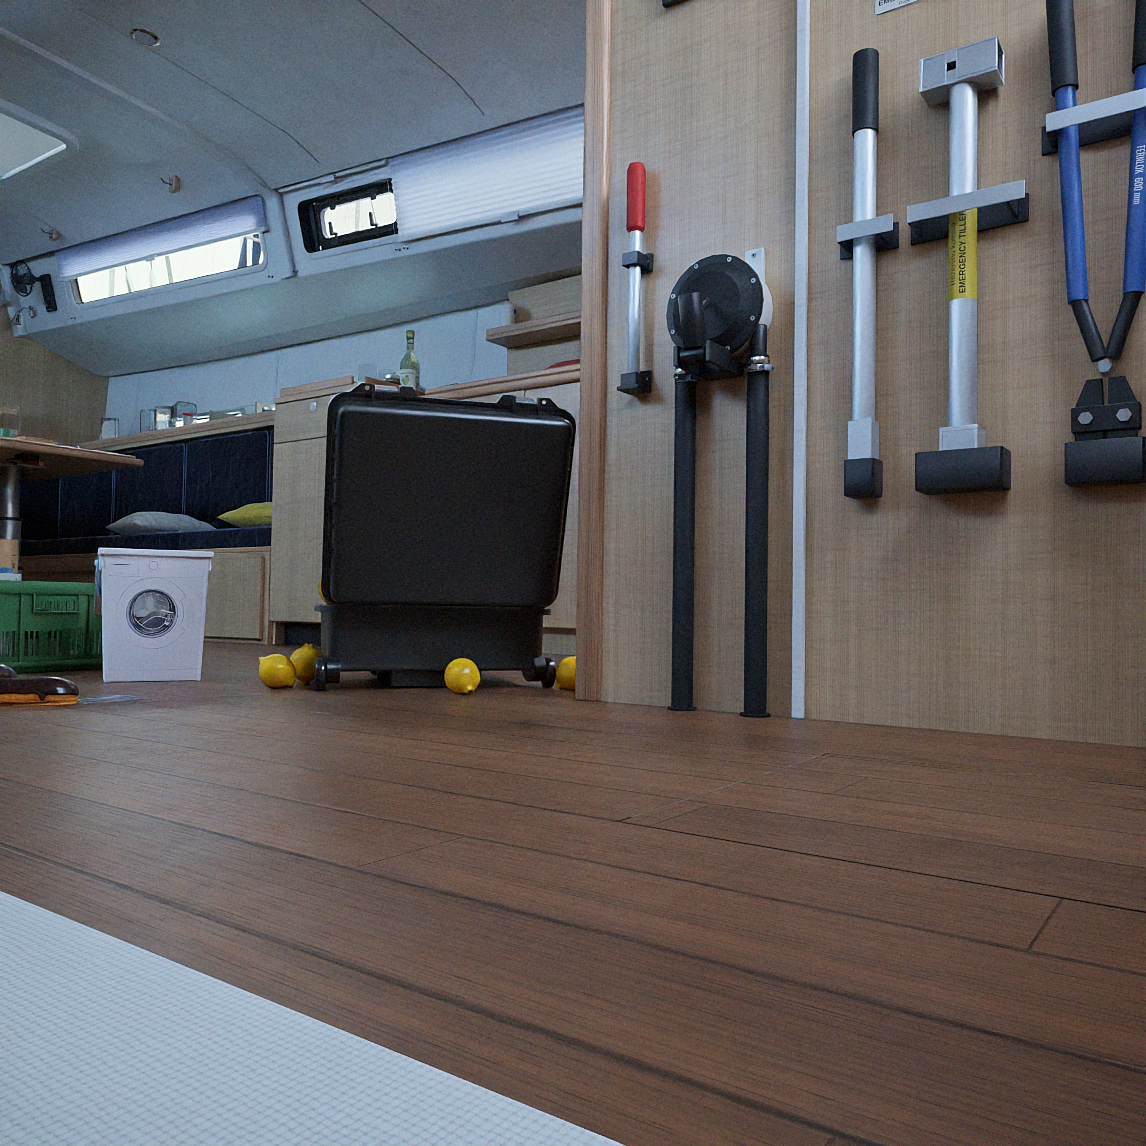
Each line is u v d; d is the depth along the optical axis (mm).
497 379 3169
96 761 900
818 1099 298
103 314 4725
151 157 3854
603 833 644
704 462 1457
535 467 1620
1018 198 1150
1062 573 1164
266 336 4587
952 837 648
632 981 390
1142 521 1116
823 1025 351
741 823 681
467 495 1602
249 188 3942
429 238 3623
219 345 4778
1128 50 1142
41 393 5209
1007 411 1207
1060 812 735
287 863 558
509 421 1585
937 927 463
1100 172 1155
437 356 4155
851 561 1318
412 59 3081
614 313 1564
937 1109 293
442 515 1600
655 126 1530
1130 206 1109
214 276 4254
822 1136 277
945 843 631
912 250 1284
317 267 3942
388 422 1531
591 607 1554
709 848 608
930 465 1207
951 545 1241
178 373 5207
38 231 4621
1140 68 1107
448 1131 276
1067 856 602
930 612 1254
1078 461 1122
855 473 1276
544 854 587
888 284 1301
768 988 385
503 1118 283
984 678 1212
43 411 5217
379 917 465
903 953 427
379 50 3050
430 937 438
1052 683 1166
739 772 893
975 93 1211
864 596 1306
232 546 3612
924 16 1285
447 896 500
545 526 1657
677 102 1508
